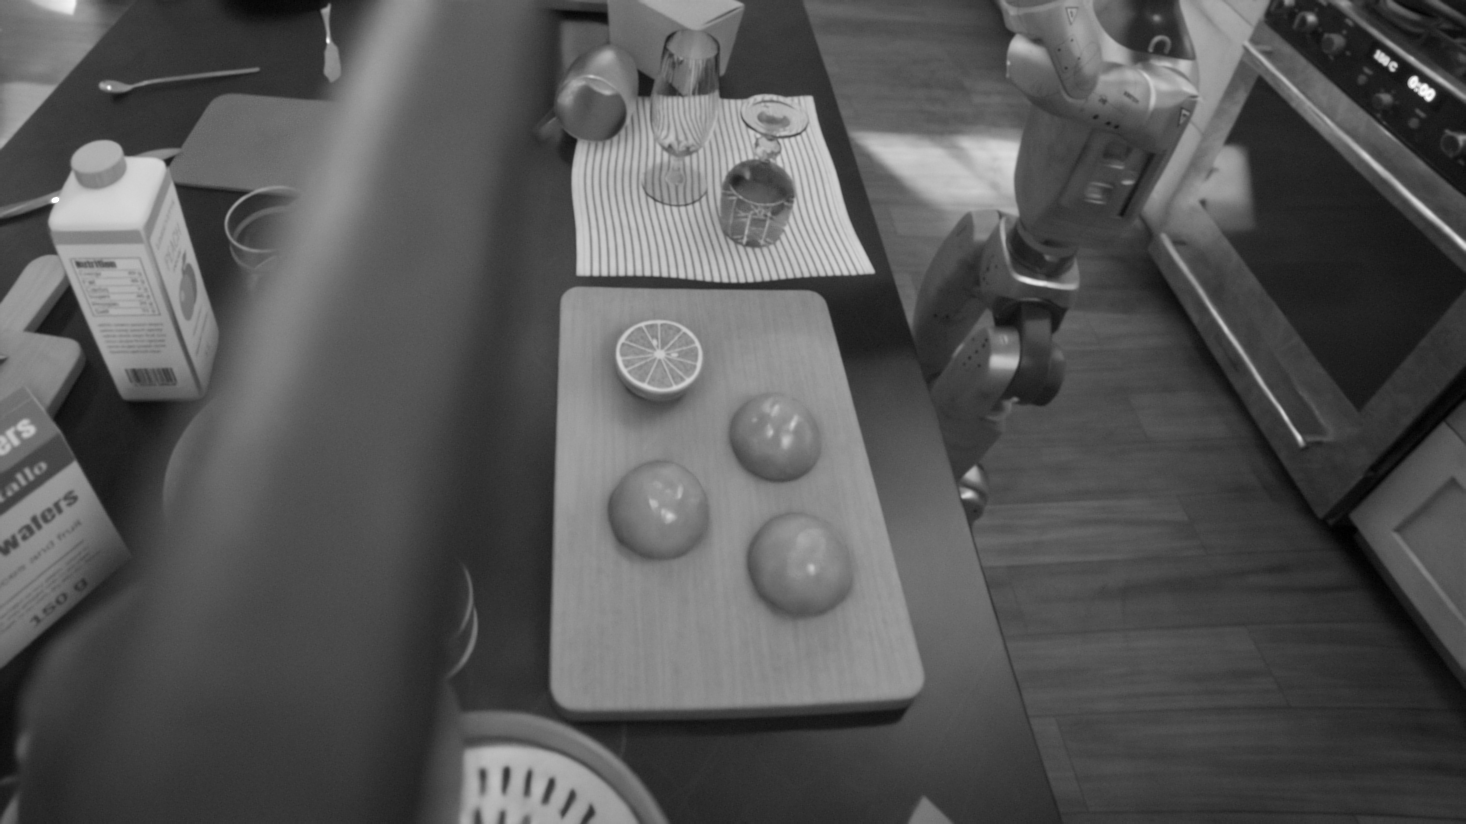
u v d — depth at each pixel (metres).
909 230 2.213
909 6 3.283
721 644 0.516
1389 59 1.410
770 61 1.183
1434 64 1.353
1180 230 1.978
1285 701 1.239
